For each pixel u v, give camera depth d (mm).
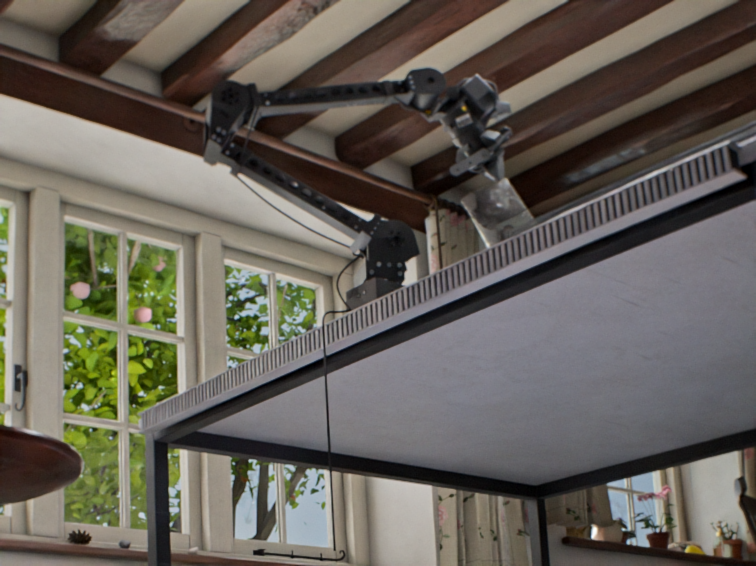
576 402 2550
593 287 1895
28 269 3345
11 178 3304
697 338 2162
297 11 2950
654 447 2982
